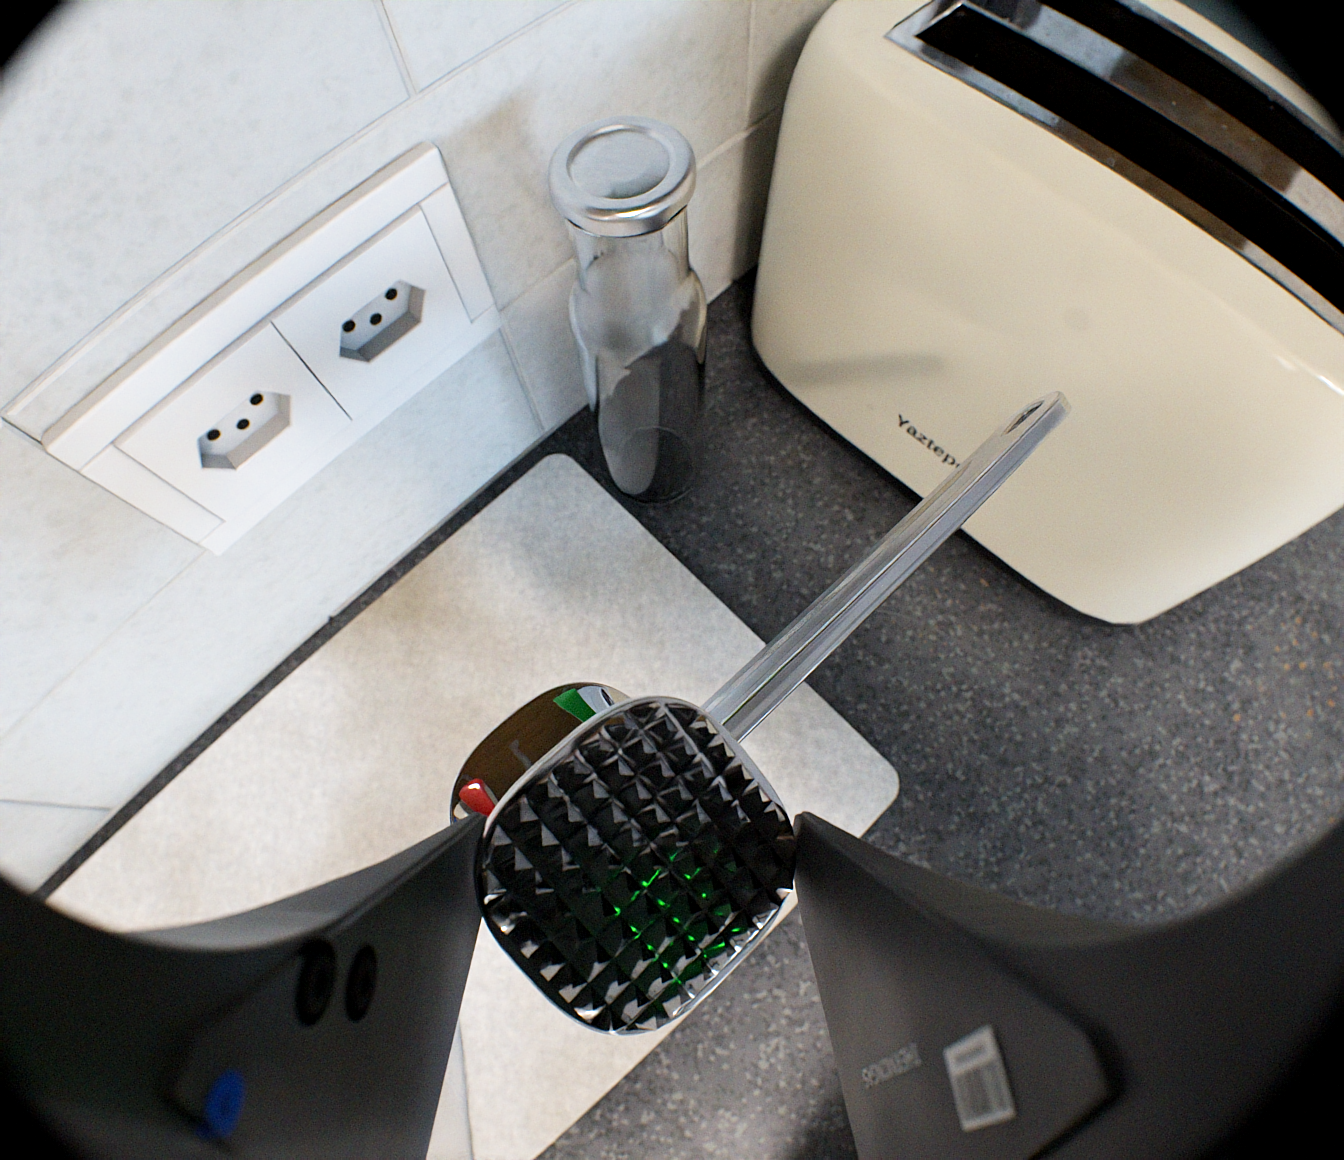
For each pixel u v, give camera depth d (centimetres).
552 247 29.4
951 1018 6.8
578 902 11.8
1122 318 20.5
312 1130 6.2
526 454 39.5
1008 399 26.4
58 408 18.8
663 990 12.2
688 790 12.8
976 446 29.7
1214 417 20.4
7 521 19.8
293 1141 5.8
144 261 17.8
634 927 12.2
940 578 35.7
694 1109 28.8
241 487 24.9
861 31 22.5
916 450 33.0
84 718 28.1
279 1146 5.6
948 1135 6.7
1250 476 21.0
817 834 11.7
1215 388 19.7
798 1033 29.5
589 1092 28.9
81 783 30.6
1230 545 24.1
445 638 35.9
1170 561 26.5
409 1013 9.0
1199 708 32.7
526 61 21.9
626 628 35.5
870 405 33.2
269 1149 5.4
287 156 18.7
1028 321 23.2
